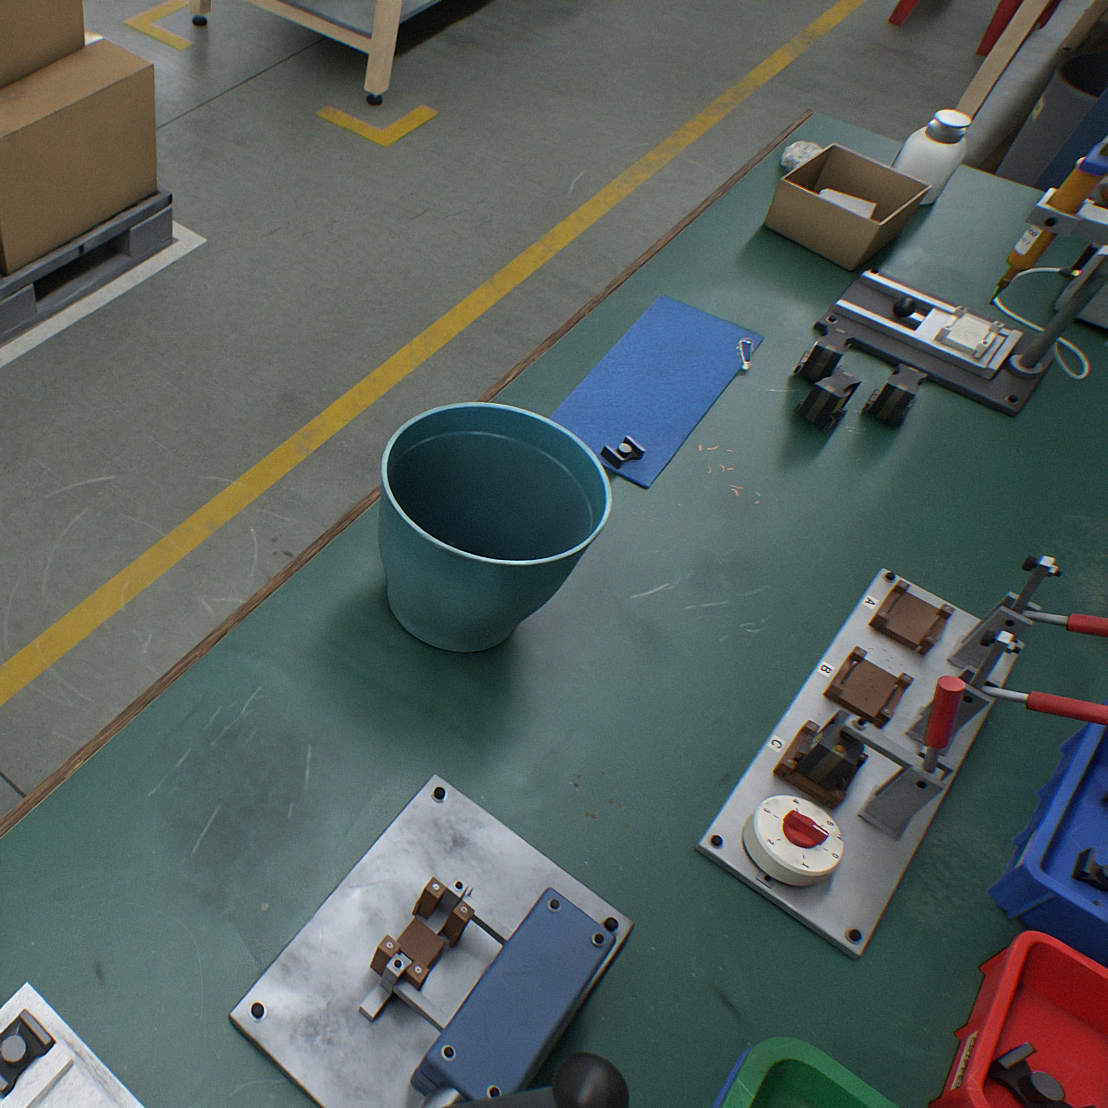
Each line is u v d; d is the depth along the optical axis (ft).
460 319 7.996
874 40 11.010
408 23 11.059
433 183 9.172
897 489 3.565
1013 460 3.664
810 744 2.830
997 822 2.804
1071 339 4.087
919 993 2.521
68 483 6.830
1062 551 3.407
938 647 3.117
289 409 7.330
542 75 10.410
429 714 2.965
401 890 2.603
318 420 7.263
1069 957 2.412
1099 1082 2.417
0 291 7.396
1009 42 7.332
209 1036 2.419
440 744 2.906
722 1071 2.400
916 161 4.551
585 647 3.126
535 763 2.878
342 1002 2.435
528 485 3.101
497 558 3.261
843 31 11.129
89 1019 2.436
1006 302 4.228
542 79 10.359
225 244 8.553
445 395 7.454
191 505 6.732
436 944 2.484
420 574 2.798
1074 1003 2.473
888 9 11.469
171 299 8.085
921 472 3.618
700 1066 2.406
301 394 7.432
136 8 11.140
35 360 7.594
